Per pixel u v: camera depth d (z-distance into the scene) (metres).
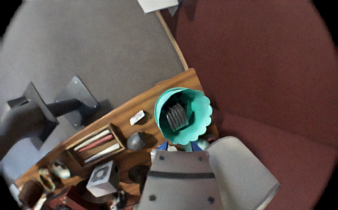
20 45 0.538
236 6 0.351
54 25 0.683
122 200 0.401
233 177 0.170
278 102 0.420
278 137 0.427
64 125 0.931
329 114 0.160
